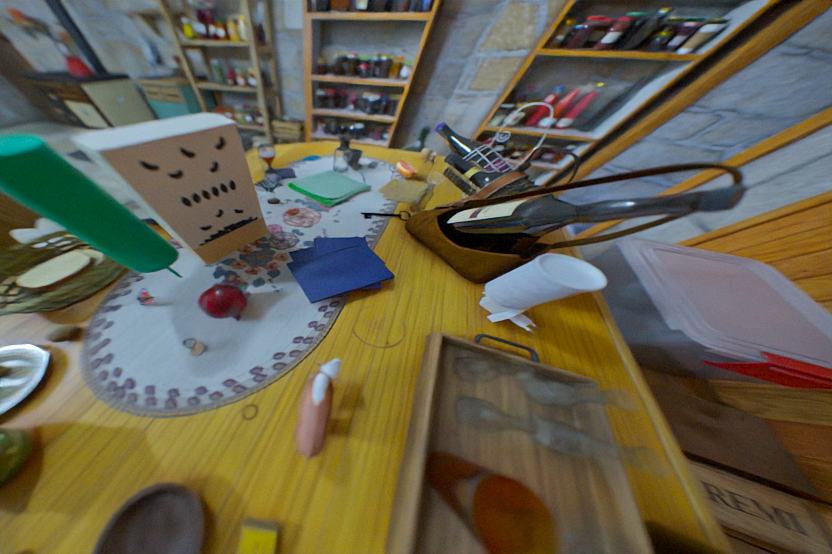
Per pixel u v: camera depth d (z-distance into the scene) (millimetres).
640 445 259
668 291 492
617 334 355
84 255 409
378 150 897
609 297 755
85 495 224
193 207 328
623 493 208
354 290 408
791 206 589
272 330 349
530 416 270
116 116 2073
